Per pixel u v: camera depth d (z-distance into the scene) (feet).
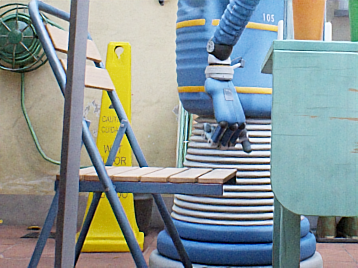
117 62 11.242
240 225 7.824
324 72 4.837
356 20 5.165
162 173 5.606
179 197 8.274
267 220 7.949
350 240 11.892
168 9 13.632
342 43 4.952
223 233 7.753
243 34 8.309
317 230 12.516
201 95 8.169
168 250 7.965
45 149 13.155
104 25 13.519
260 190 8.008
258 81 8.269
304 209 4.710
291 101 4.798
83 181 5.329
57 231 3.817
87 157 13.181
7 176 13.052
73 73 3.890
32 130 13.094
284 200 4.709
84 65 3.939
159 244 8.178
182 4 8.561
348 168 4.762
